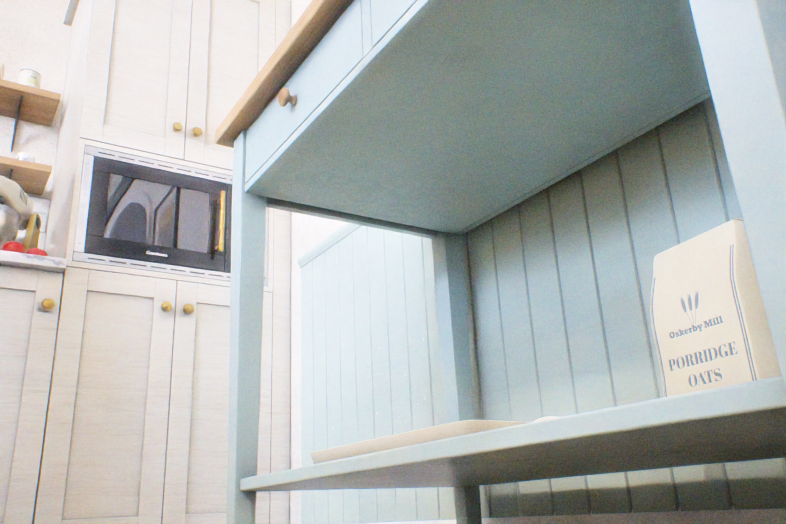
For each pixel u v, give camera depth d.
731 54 0.512
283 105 1.207
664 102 1.139
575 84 1.079
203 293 2.354
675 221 1.204
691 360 0.805
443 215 1.524
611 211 1.320
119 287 2.218
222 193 2.455
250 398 1.260
